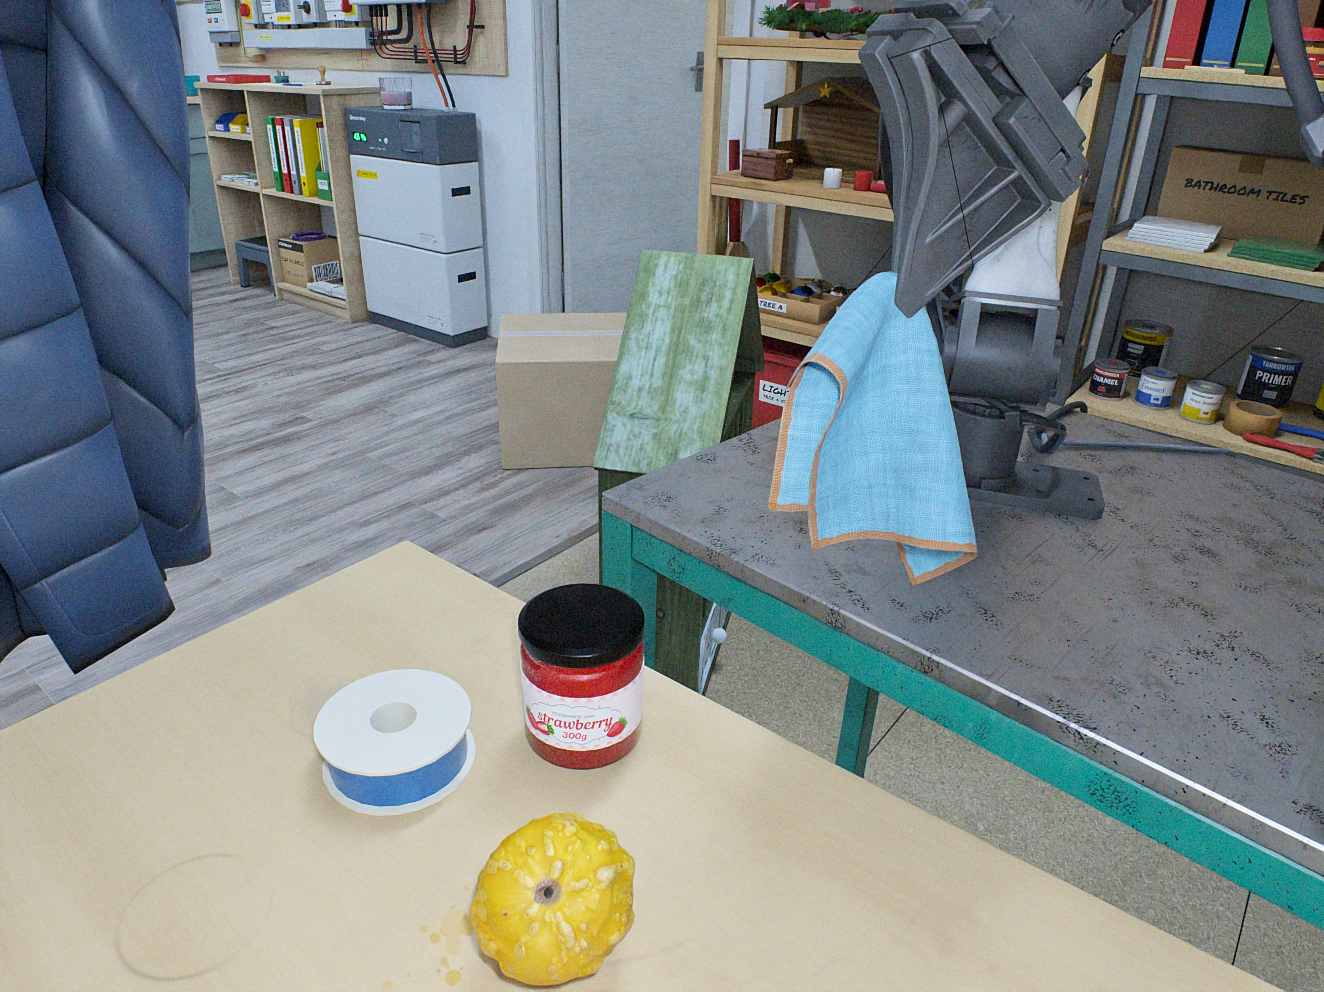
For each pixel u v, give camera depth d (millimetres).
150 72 523
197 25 4184
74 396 548
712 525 646
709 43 2072
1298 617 557
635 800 448
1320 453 1620
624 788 455
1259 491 723
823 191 2031
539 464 2509
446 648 555
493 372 3226
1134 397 1906
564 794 450
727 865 413
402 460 2543
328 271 3975
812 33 2342
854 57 1876
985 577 592
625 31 3168
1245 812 410
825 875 409
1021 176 384
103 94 509
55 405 540
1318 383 1902
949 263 414
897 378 437
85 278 551
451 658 546
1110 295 2074
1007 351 624
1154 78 1687
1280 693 488
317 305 3883
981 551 623
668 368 1434
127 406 601
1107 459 772
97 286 555
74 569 582
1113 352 2158
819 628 574
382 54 3403
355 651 549
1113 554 624
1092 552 625
